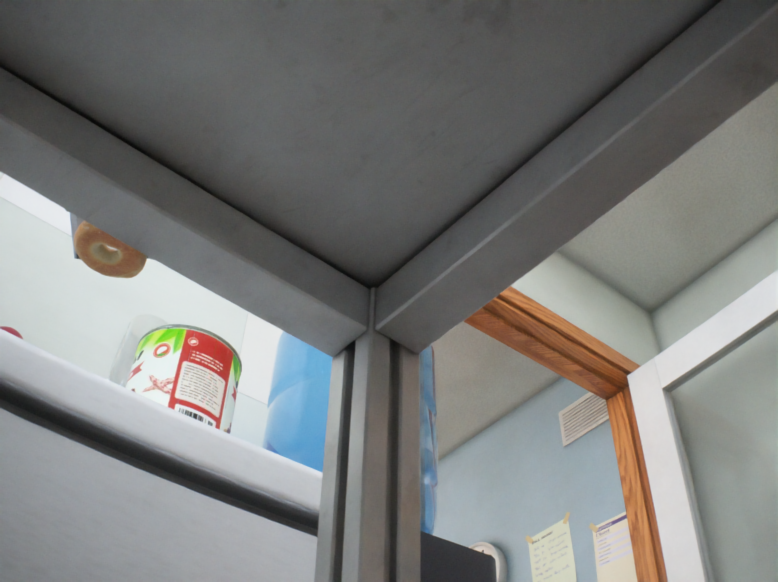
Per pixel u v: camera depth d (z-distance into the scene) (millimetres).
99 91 393
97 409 512
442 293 446
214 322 1439
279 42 375
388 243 471
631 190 391
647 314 2758
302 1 359
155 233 416
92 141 396
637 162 379
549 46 375
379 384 445
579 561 2503
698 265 2604
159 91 395
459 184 438
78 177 388
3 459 448
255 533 541
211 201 437
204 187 441
